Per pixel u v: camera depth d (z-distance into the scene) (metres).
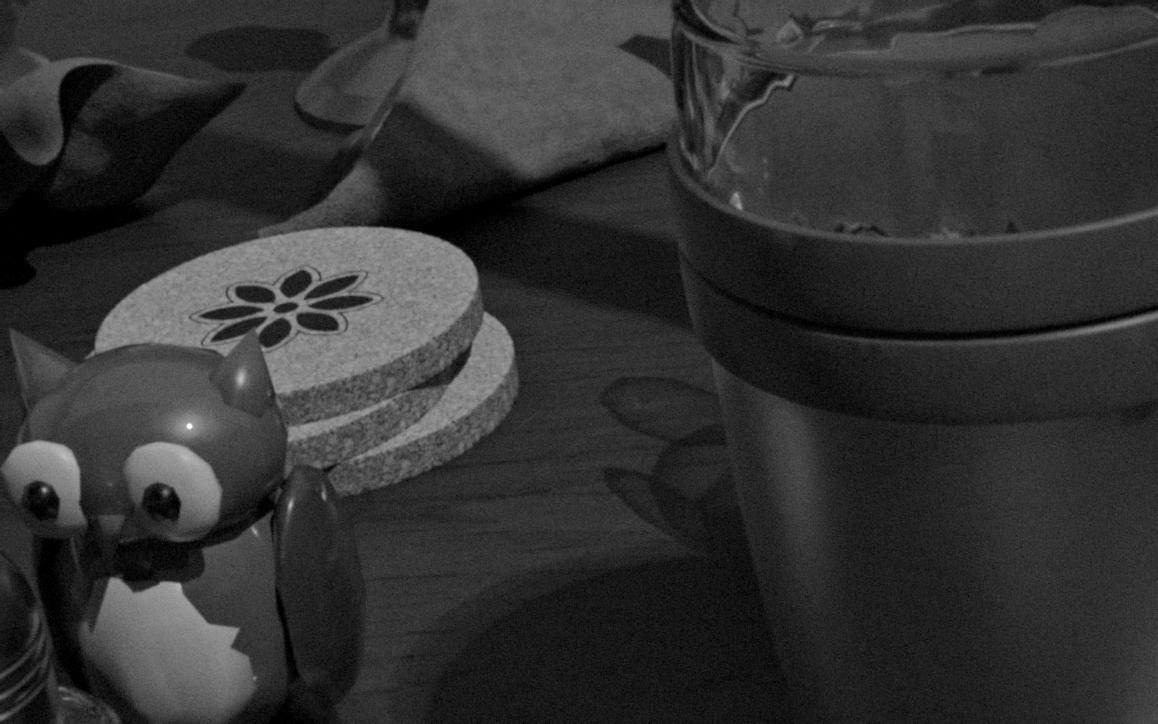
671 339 0.765
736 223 0.463
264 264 0.784
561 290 0.805
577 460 0.714
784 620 0.508
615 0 1.002
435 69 0.896
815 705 0.511
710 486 0.690
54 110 0.840
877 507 0.470
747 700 0.606
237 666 0.579
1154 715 0.480
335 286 0.763
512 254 0.833
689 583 0.652
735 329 0.474
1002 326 0.443
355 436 0.713
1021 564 0.465
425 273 0.760
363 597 0.603
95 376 0.573
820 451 0.473
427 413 0.730
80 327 0.840
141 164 0.890
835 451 0.471
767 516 0.496
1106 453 0.455
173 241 0.886
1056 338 0.443
